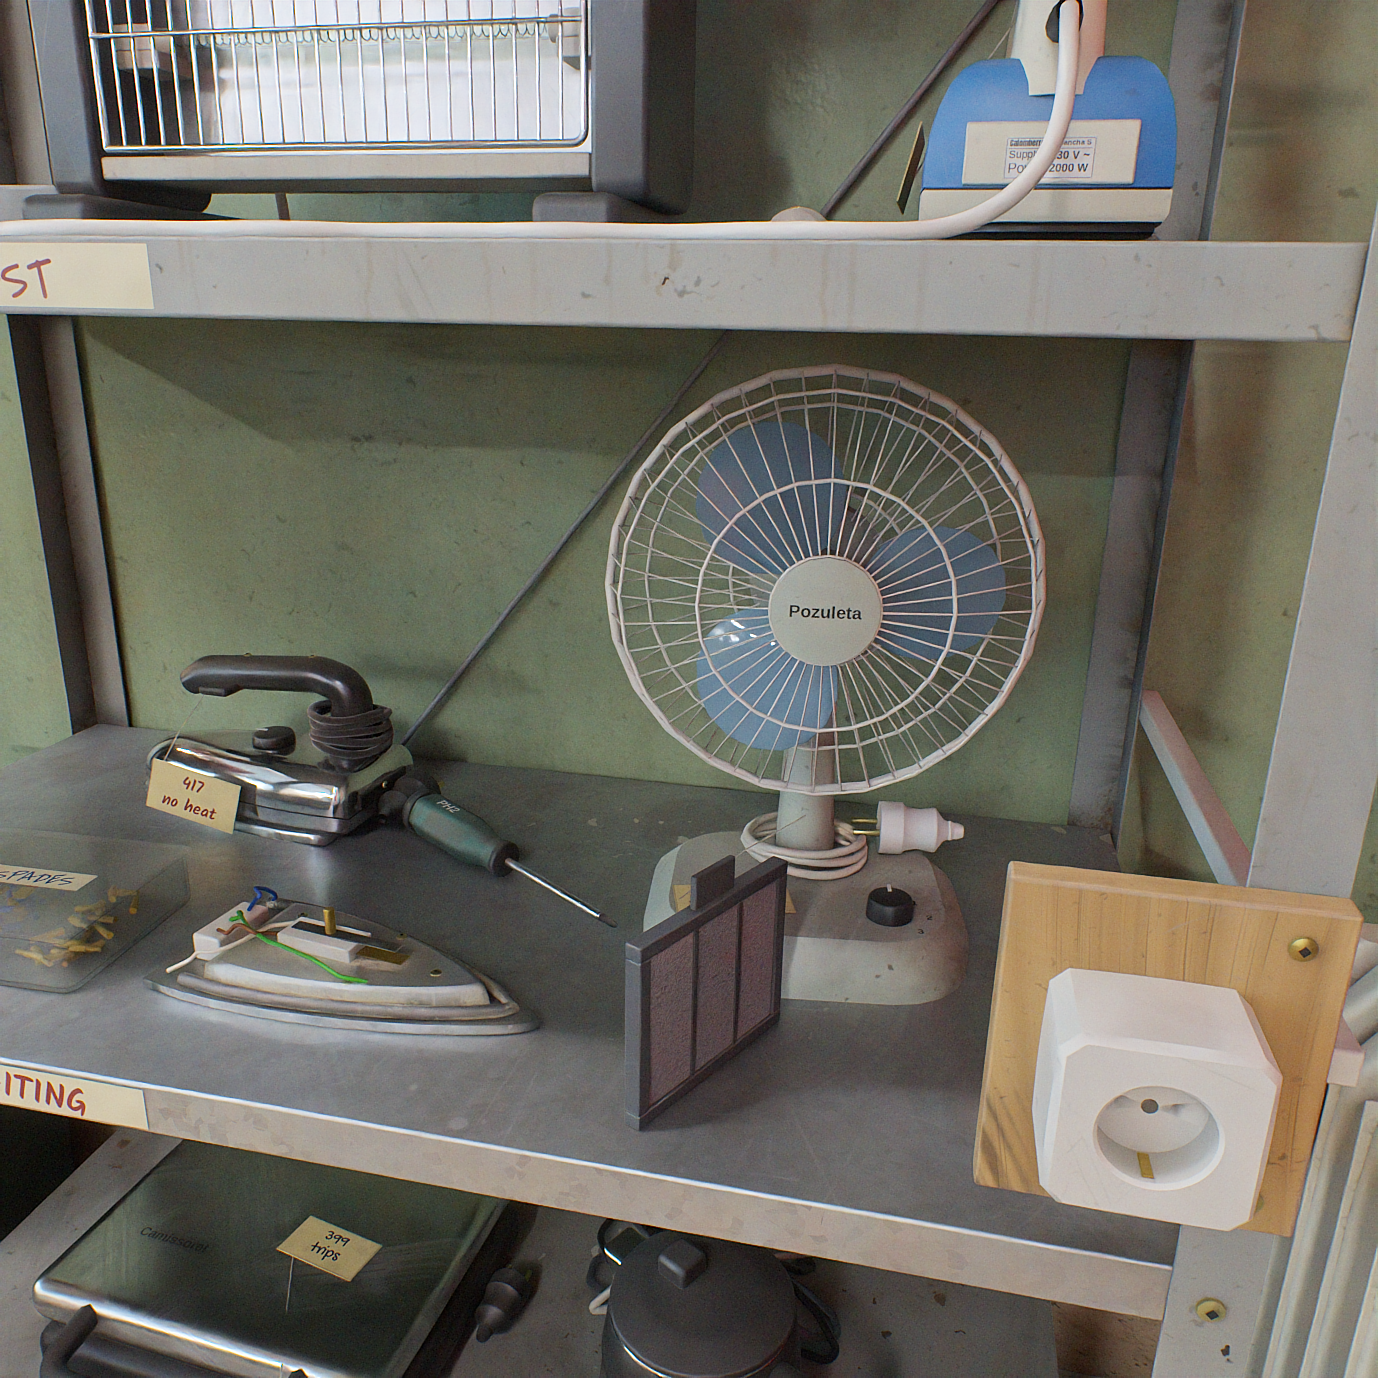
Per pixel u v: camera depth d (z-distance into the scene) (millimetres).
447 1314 886
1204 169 744
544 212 535
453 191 638
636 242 397
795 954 655
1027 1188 455
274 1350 797
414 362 909
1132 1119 405
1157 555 800
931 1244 496
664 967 535
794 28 779
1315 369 771
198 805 840
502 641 965
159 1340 817
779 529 642
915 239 398
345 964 643
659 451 637
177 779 840
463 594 960
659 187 577
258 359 937
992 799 912
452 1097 567
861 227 395
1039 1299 970
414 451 931
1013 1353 919
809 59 782
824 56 780
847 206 805
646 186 557
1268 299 360
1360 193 735
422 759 1000
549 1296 963
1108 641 847
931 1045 616
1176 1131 403
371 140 637
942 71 767
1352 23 710
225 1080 576
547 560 920
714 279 395
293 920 688
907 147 785
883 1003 652
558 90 608
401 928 722
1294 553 808
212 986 632
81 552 1021
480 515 935
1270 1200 433
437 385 910
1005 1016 434
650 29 537
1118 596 836
